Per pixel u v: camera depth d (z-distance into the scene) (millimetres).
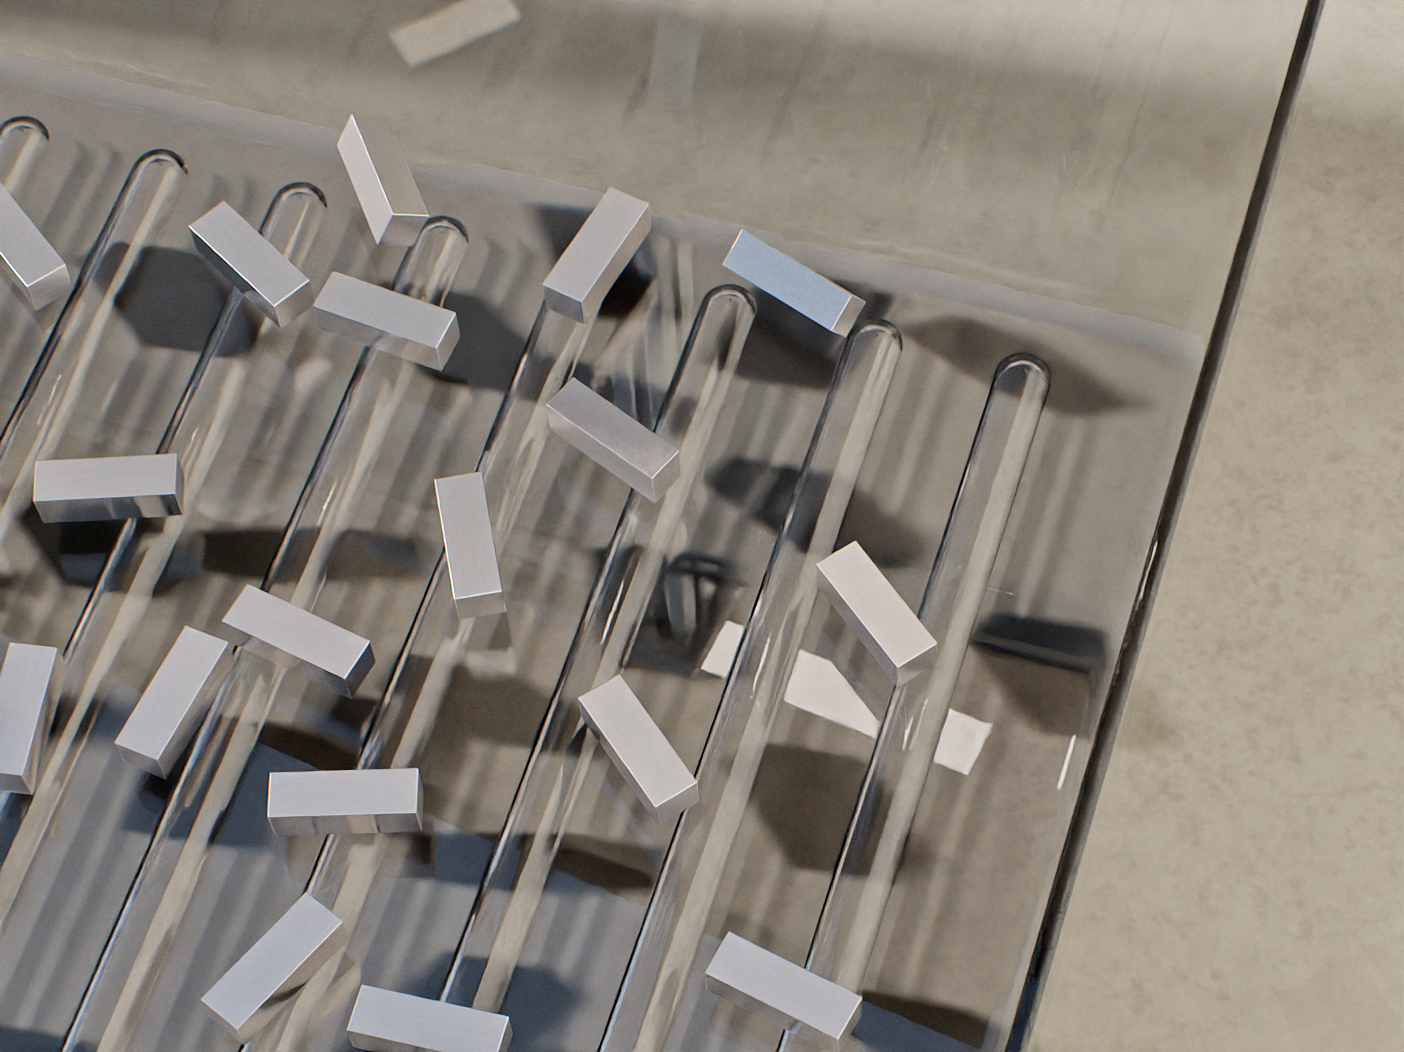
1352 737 663
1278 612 677
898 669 648
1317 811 655
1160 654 672
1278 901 645
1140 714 665
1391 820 654
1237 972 638
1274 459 695
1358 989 637
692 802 642
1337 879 648
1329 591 679
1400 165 732
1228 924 643
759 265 689
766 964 618
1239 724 664
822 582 661
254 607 654
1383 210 726
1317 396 702
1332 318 712
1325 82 743
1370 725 664
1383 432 698
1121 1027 633
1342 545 684
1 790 645
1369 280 717
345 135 708
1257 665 671
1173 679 669
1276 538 685
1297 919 644
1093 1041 631
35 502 666
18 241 699
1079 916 644
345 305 687
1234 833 653
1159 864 649
